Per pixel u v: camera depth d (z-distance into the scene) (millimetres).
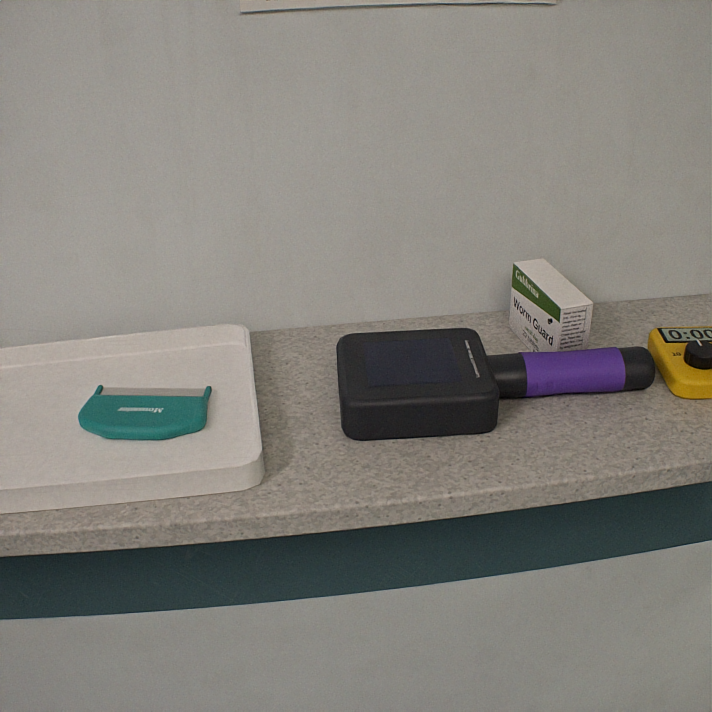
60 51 575
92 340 664
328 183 661
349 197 669
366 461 557
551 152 673
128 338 669
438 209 685
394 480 539
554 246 718
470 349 615
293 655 944
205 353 675
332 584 864
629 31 627
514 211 696
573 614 979
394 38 608
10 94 585
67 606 833
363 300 719
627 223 716
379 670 980
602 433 577
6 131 599
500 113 650
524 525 860
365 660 966
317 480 541
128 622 881
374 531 833
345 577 861
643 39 632
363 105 632
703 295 759
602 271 737
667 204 712
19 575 803
